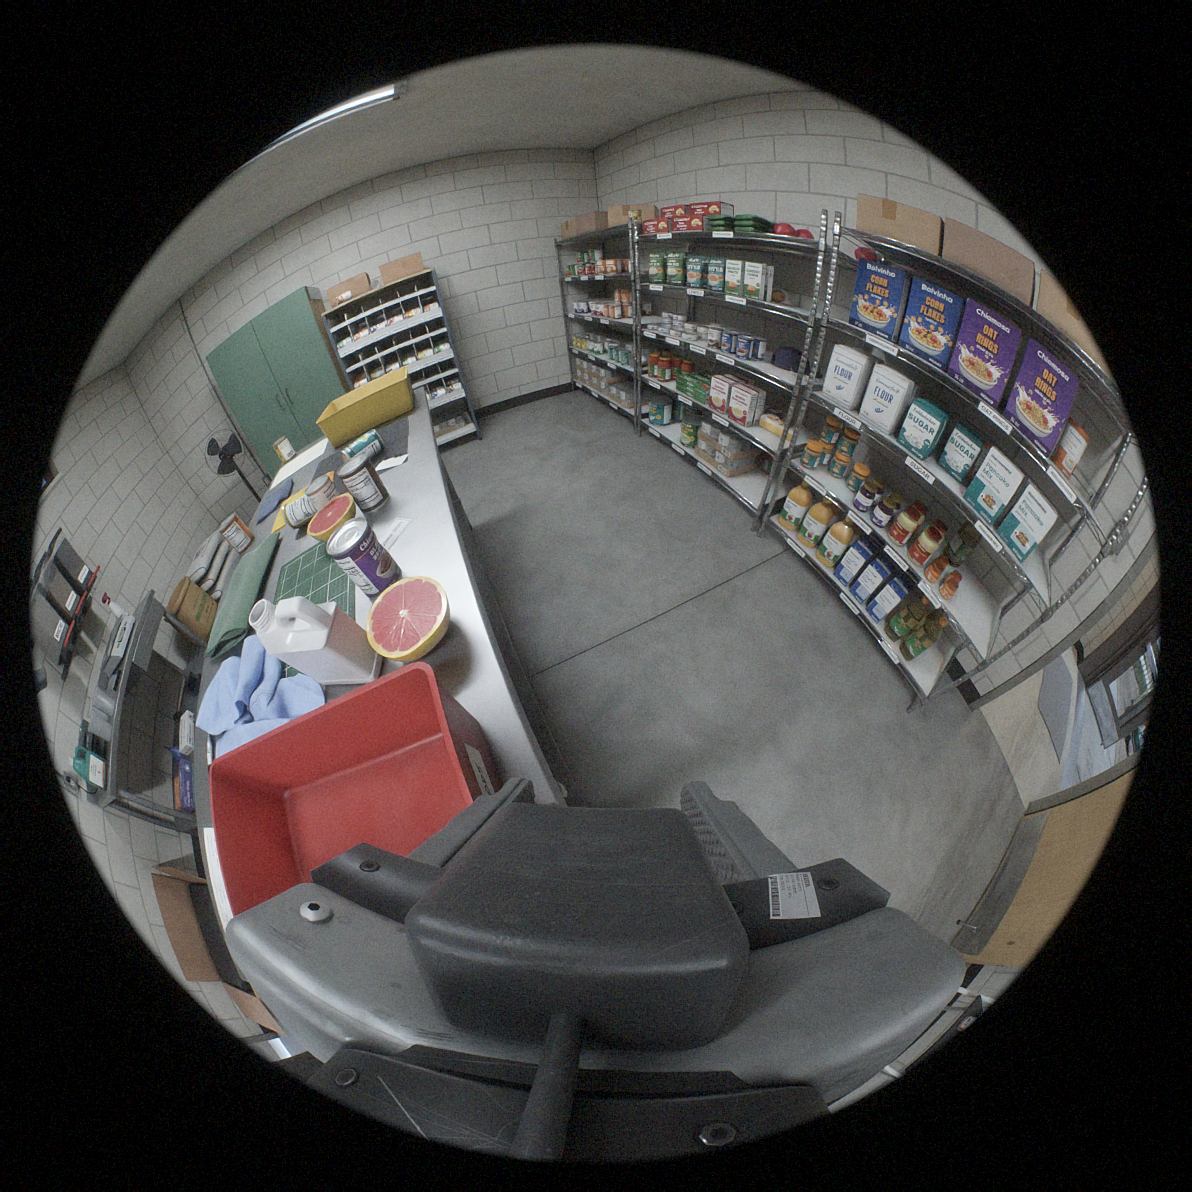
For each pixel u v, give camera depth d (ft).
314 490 1.708
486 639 1.348
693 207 2.579
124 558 2.017
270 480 6.469
